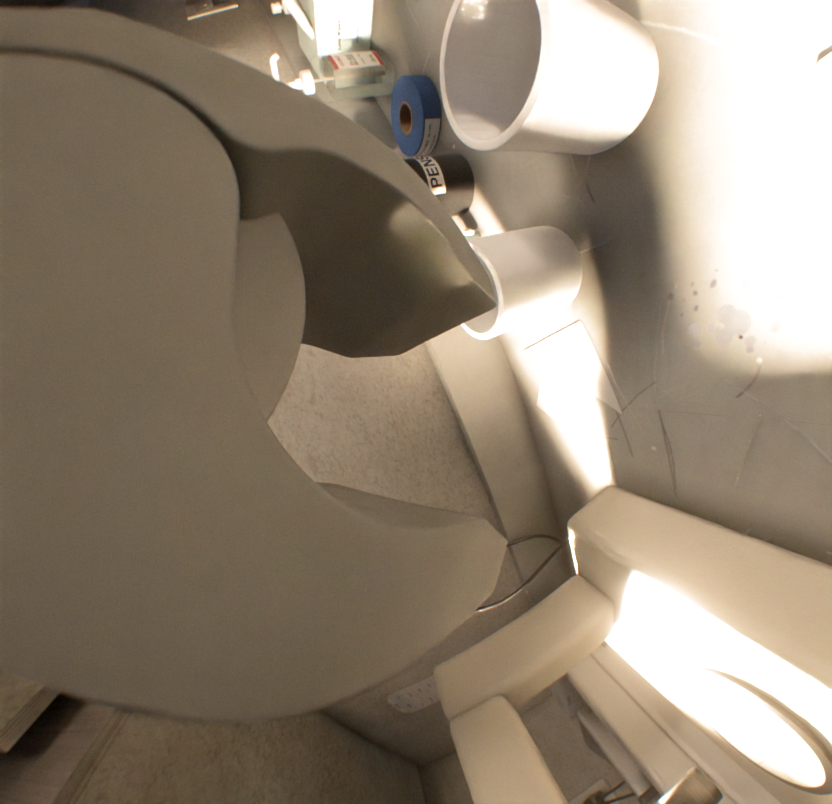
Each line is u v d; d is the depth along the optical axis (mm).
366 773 261
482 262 189
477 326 193
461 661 167
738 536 94
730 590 75
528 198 170
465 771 86
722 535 103
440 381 326
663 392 142
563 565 383
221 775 113
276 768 165
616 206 114
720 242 74
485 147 87
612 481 223
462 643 370
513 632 175
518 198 179
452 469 338
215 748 134
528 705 454
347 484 306
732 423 100
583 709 271
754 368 80
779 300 59
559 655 142
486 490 345
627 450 192
